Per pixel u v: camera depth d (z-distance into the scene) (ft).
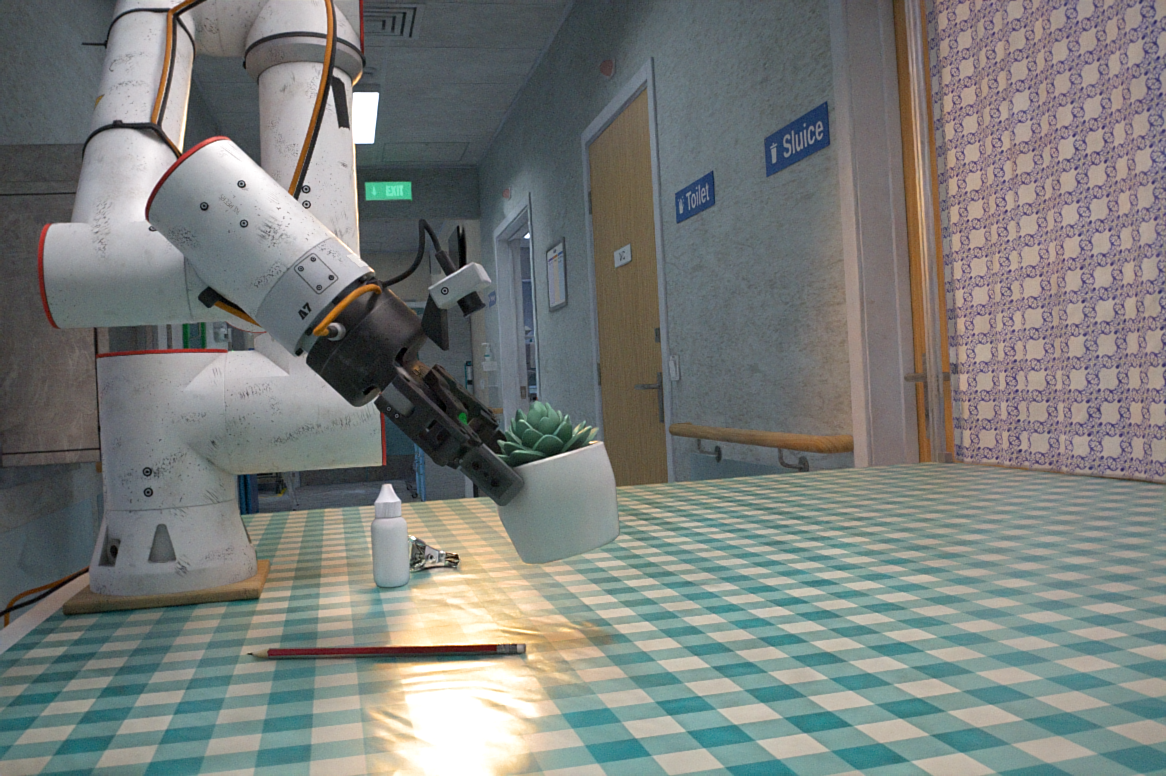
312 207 3.188
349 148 3.326
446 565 3.330
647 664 2.071
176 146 2.838
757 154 8.936
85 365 7.032
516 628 2.441
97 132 2.725
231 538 3.070
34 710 1.935
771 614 2.443
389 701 1.907
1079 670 1.851
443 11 15.491
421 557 3.333
